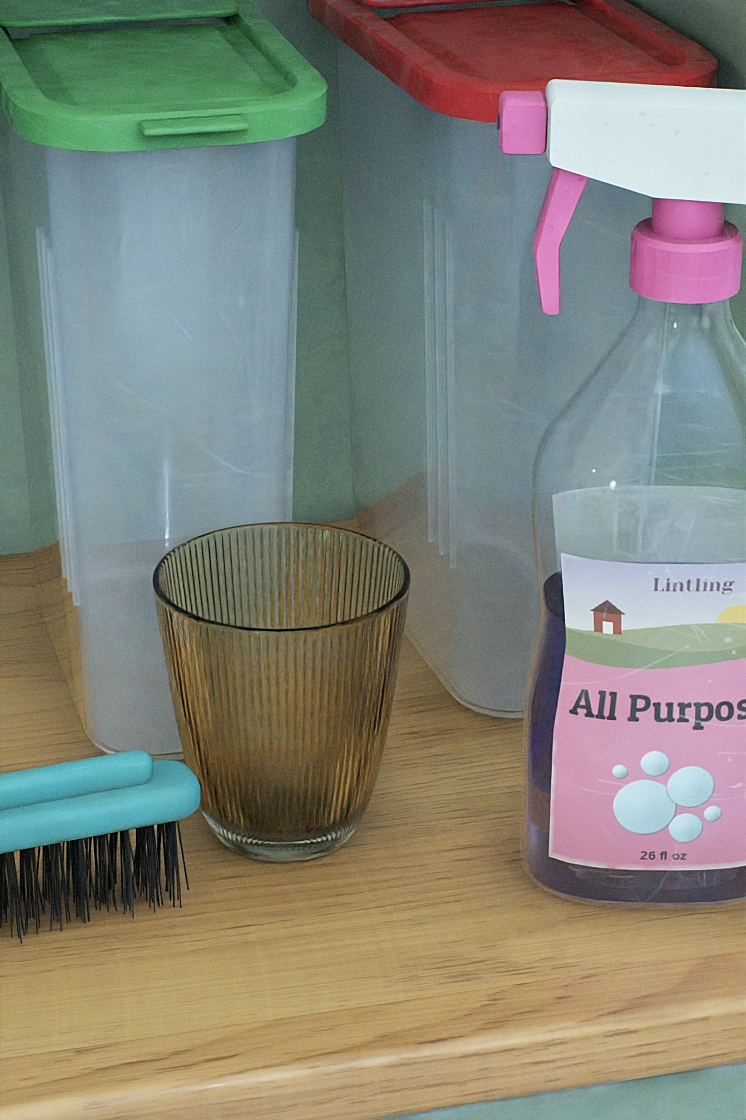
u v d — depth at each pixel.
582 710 0.895
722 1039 0.879
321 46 1.123
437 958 0.897
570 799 0.909
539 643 0.907
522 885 0.938
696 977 0.888
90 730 1.016
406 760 1.016
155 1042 0.853
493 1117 0.880
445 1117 0.875
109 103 0.912
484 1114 0.879
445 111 0.937
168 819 0.904
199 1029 0.860
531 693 0.912
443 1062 0.854
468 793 0.994
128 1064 0.843
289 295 0.956
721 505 0.926
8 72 0.939
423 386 1.028
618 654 0.886
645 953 0.900
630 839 0.910
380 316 1.067
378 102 1.028
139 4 1.015
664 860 0.913
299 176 1.143
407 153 1.004
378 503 1.109
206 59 0.963
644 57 0.969
